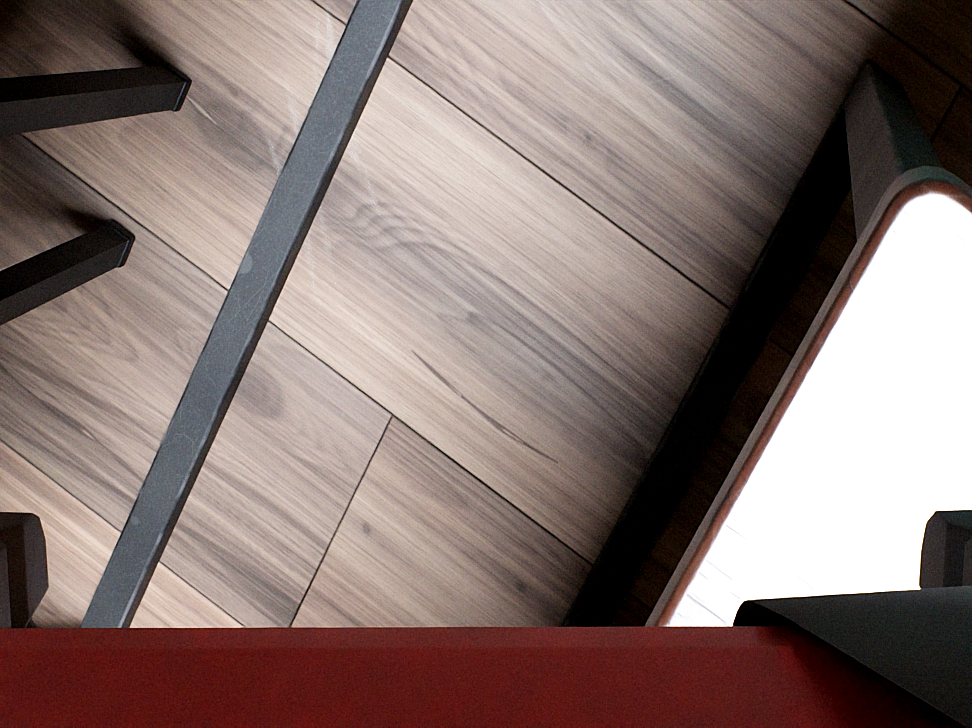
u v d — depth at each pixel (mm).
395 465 1207
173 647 74
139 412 1242
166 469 1211
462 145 1151
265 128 1178
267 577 1246
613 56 1118
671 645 75
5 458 1273
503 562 1205
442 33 1139
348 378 1202
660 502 1138
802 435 380
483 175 1152
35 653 73
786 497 384
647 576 1184
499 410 1183
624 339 1154
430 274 1174
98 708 68
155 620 1273
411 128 1156
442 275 1172
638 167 1129
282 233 1157
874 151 695
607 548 1153
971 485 374
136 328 1229
